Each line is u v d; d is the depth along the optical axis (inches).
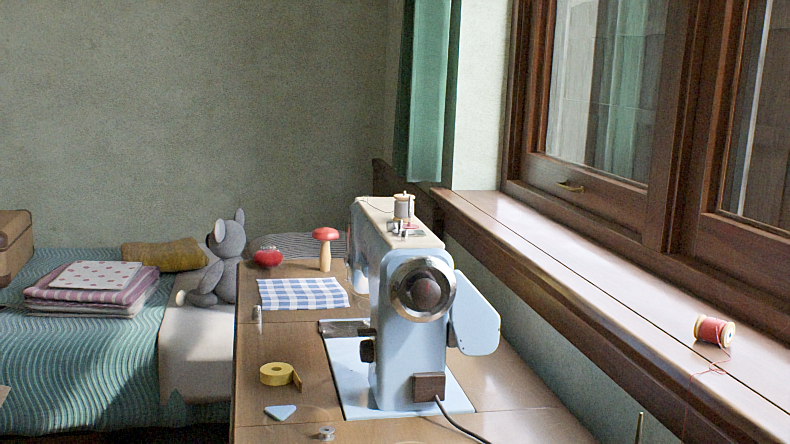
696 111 44.99
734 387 30.73
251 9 105.01
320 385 42.73
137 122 105.42
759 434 27.44
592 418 45.13
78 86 102.82
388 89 108.66
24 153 103.40
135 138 105.85
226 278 80.55
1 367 71.35
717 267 43.16
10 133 102.47
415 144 70.54
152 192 108.00
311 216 113.46
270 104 108.49
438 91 68.41
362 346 39.80
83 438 80.35
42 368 72.09
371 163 113.44
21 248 92.14
